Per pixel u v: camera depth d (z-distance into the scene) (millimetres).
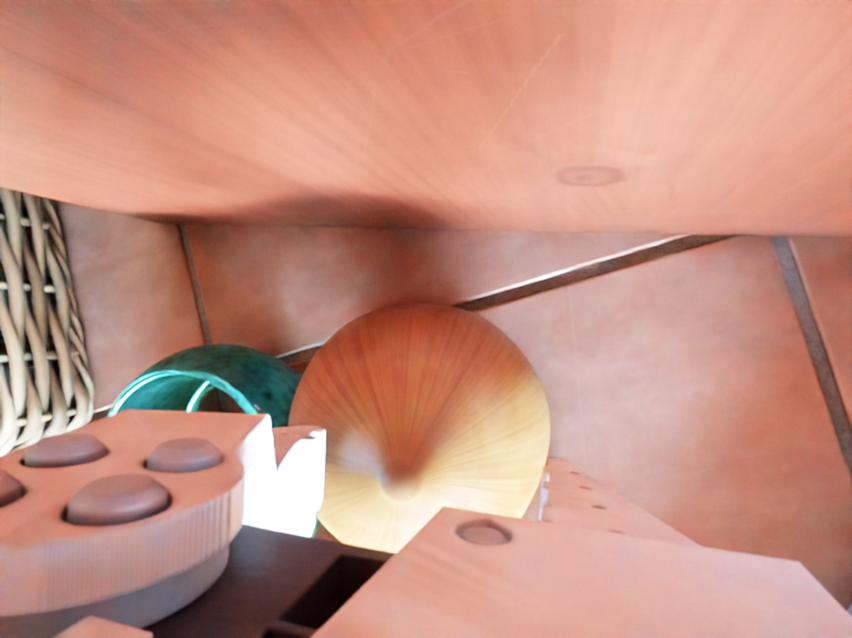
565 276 167
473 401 118
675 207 120
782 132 71
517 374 129
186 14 52
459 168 101
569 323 165
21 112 86
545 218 145
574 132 77
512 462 121
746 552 149
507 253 172
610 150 84
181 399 202
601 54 54
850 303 142
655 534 59
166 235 216
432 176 108
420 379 119
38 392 205
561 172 98
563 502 70
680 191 106
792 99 61
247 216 180
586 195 115
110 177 132
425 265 180
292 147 95
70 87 74
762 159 83
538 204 127
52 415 209
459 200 129
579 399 164
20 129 96
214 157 106
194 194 147
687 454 154
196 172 120
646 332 158
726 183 98
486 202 129
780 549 147
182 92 72
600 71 58
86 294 230
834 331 143
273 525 70
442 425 113
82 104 80
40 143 104
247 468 53
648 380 158
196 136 92
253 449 55
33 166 126
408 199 133
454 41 54
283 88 69
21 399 198
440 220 160
